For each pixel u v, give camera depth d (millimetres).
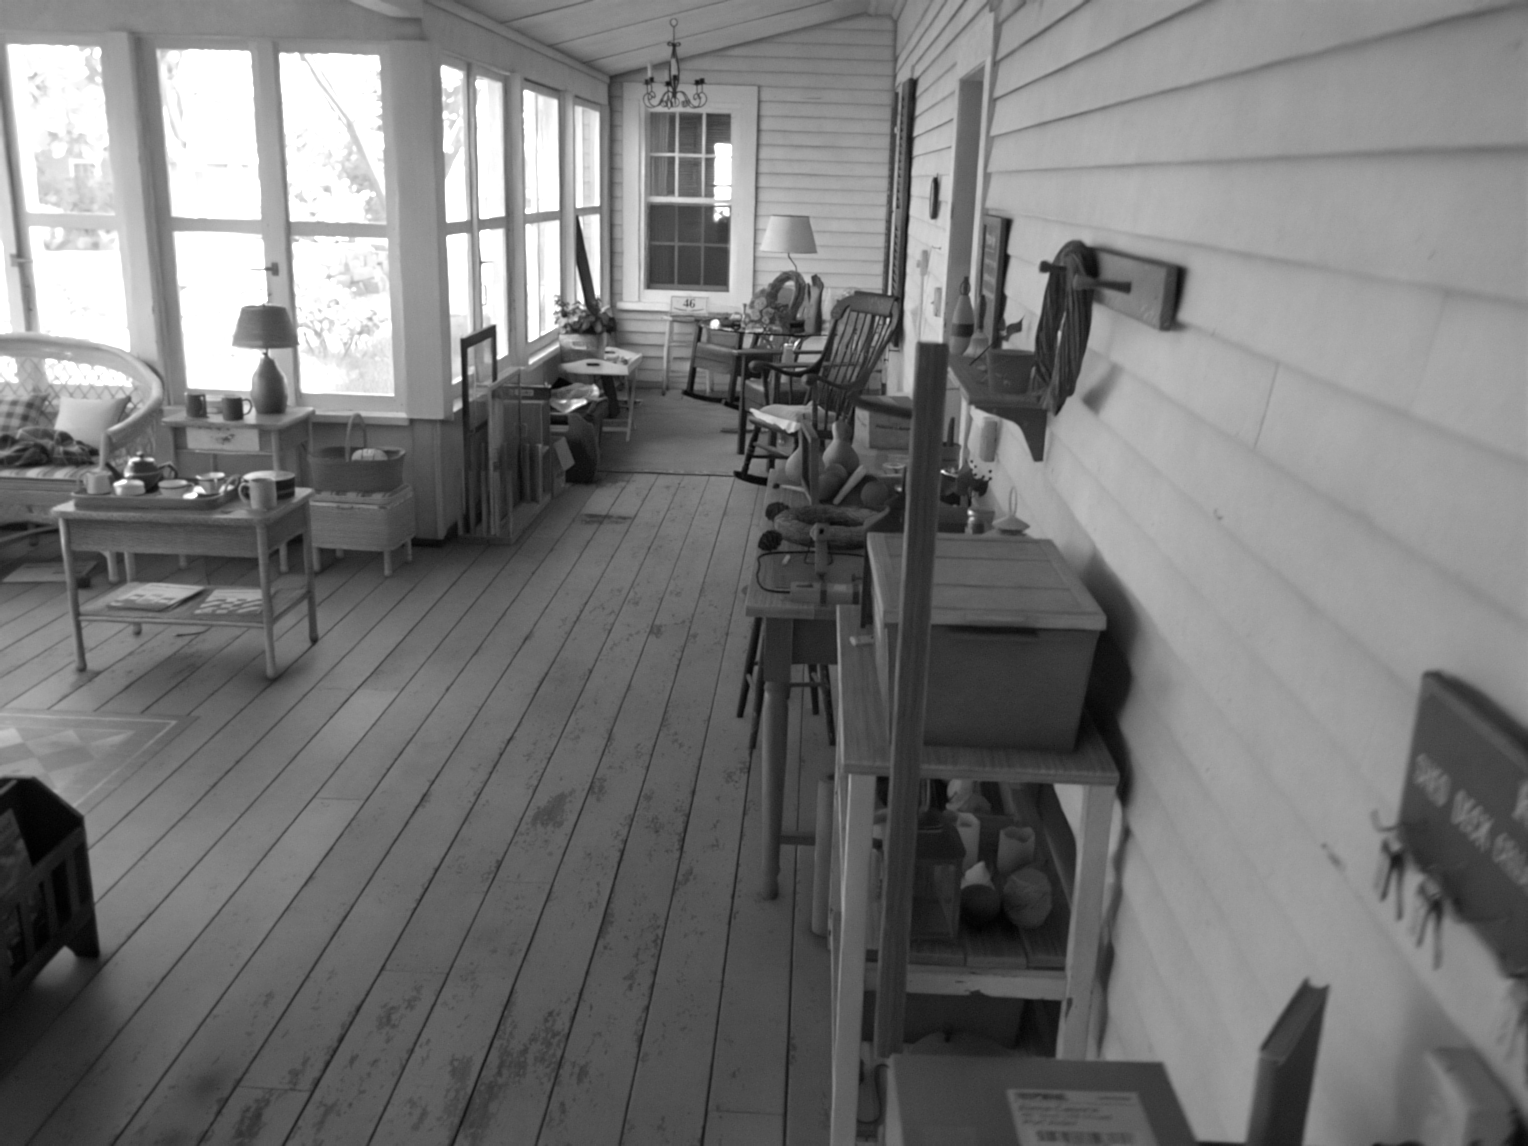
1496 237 1049
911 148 8170
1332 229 1384
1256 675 1577
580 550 6271
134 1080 2571
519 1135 2456
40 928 2827
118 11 5642
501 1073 2624
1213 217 1805
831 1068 2670
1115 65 2480
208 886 3265
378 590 5582
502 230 7396
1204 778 1729
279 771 3893
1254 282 1641
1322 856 1361
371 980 2909
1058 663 2128
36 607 5243
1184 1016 1780
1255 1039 1515
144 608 4595
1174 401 1994
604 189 10516
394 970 2948
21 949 2755
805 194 10627
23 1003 2792
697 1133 2476
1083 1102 1143
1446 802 1037
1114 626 2277
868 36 10293
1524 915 920
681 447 8696
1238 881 1602
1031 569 2336
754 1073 2648
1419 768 1085
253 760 3960
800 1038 2760
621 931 3129
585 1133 2468
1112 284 2146
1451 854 1026
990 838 2564
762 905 3260
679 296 10830
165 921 3109
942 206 5958
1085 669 2130
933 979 2230
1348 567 1313
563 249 9011
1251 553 1618
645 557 6207
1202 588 1771
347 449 5604
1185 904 1804
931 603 1998
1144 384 2179
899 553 2401
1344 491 1315
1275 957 1465
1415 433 1190
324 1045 2690
